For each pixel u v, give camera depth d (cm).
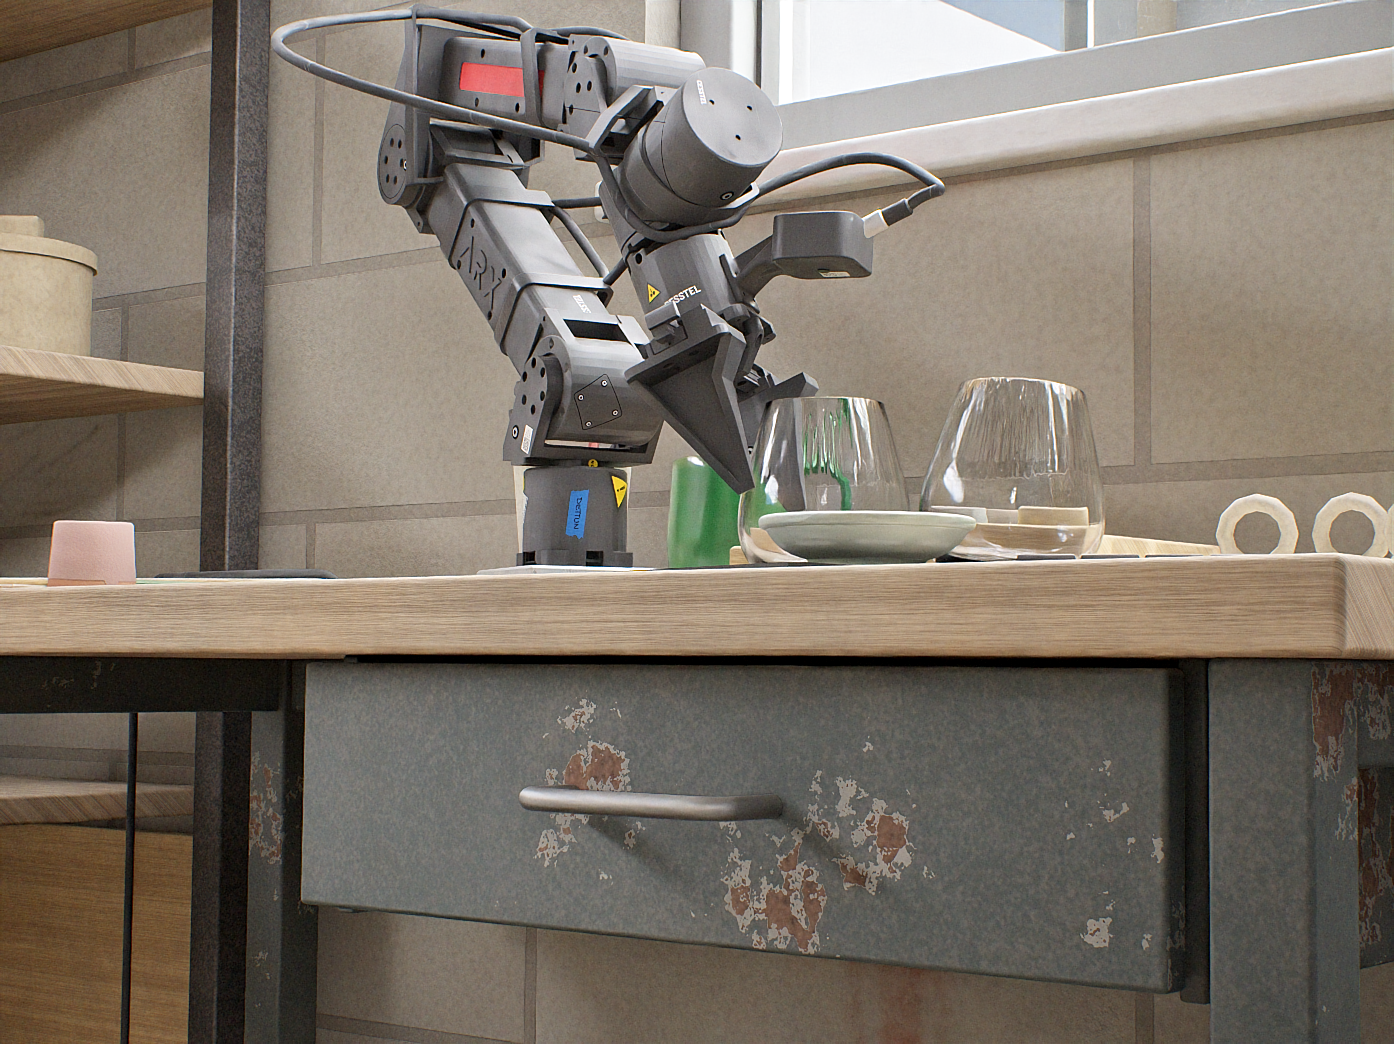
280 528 188.4
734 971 156.5
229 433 186.3
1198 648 79.9
